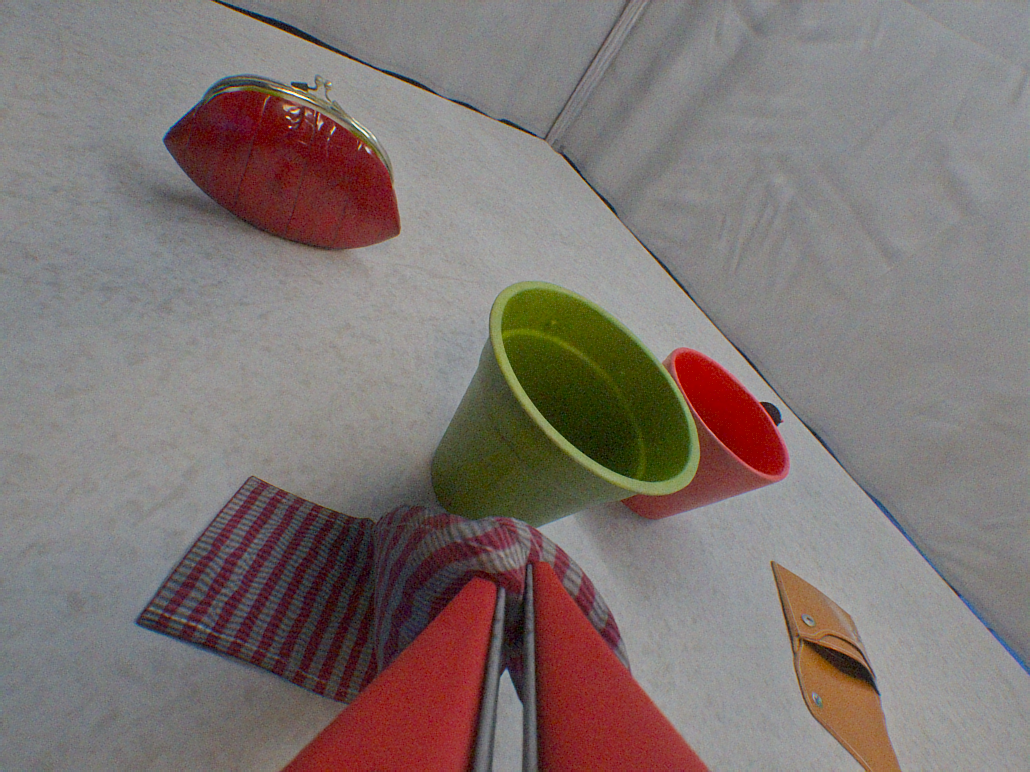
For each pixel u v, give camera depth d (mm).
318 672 166
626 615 266
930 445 583
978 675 472
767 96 653
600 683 52
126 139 283
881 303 602
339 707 166
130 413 188
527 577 82
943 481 594
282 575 179
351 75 549
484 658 58
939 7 533
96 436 177
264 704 155
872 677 336
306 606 177
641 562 301
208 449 196
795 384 678
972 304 541
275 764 148
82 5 343
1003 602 566
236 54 426
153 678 145
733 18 674
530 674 54
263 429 215
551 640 61
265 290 269
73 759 127
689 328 658
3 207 213
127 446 180
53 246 215
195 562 166
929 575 572
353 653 176
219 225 281
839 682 331
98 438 177
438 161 532
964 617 550
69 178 243
